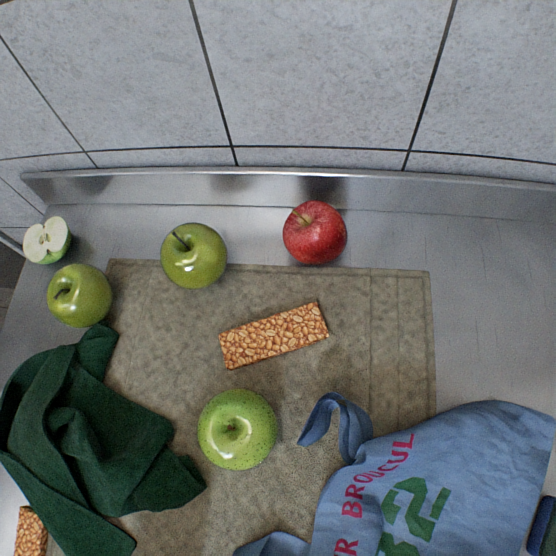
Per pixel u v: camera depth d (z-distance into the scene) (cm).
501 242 40.9
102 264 44.9
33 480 29.7
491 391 34.2
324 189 41.3
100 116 34.6
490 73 25.4
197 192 44.4
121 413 35.6
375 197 41.6
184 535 30.9
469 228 42.1
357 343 37.4
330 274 40.9
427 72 26.6
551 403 32.8
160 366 38.2
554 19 19.8
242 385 36.7
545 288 38.0
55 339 41.1
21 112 33.9
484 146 33.1
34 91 31.2
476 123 30.6
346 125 33.4
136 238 46.1
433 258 41.0
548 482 29.5
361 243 42.6
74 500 30.4
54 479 30.0
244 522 31.0
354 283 40.2
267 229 44.7
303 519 30.8
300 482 32.2
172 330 39.9
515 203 38.7
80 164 42.7
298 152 37.8
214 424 28.7
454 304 38.4
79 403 34.5
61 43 26.1
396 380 35.4
